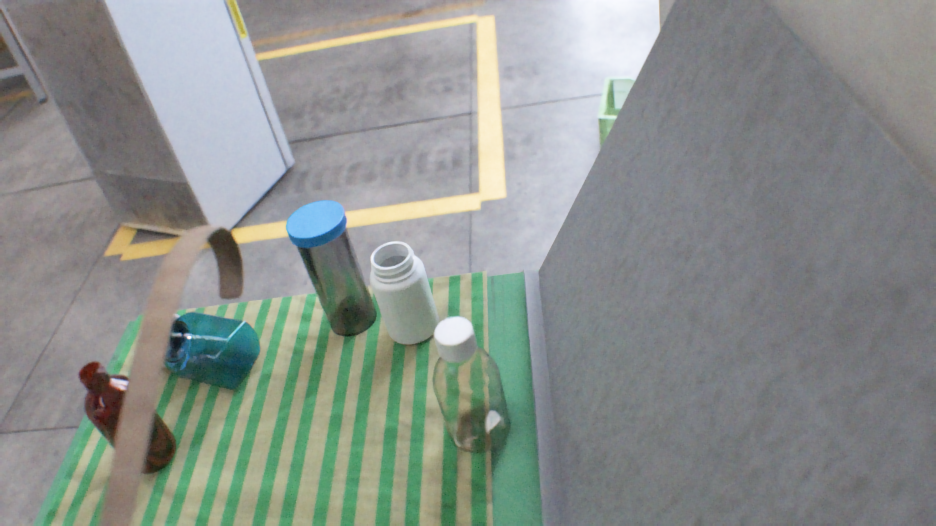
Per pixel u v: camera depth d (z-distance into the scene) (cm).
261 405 59.8
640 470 38.1
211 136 211.5
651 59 51.0
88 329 199.9
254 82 226.6
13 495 155.9
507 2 342.2
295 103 292.9
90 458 57.9
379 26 345.5
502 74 280.7
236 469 54.9
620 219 49.7
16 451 166.7
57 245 239.7
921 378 21.6
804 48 32.4
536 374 55.6
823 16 32.3
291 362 63.2
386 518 49.5
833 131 29.0
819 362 26.6
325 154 254.6
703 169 39.6
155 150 202.2
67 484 56.0
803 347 27.7
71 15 178.1
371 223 216.5
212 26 205.0
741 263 33.7
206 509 52.3
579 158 225.3
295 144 264.6
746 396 30.6
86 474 56.6
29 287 222.4
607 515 40.3
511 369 58.6
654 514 35.4
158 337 31.8
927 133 24.7
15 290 222.5
